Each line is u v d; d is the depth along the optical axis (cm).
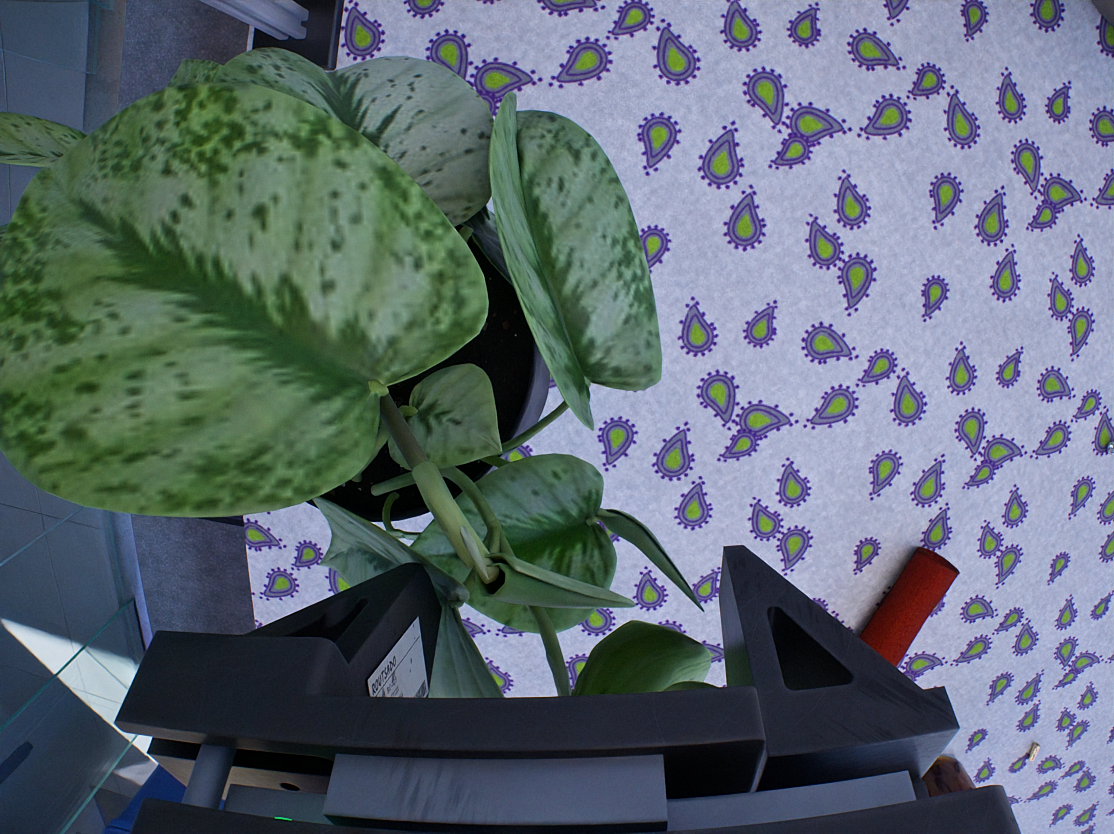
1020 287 40.2
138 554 149.8
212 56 110.9
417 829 6.7
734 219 39.8
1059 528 46.3
